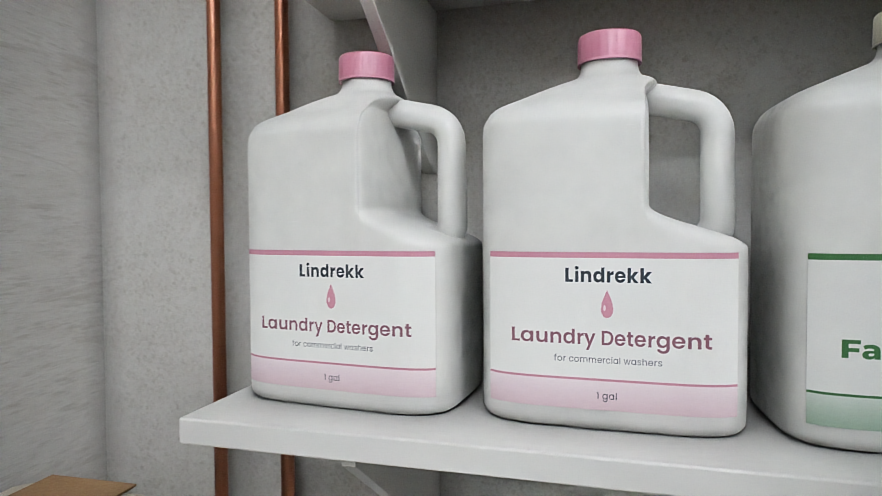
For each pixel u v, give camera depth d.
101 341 0.818
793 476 0.347
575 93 0.434
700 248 0.399
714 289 0.399
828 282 0.380
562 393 0.426
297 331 0.483
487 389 0.456
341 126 0.465
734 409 0.402
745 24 0.599
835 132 0.376
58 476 0.615
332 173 0.468
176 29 0.776
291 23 0.732
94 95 0.806
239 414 0.466
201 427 0.454
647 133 0.410
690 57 0.613
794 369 0.396
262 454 0.762
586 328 0.420
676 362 0.404
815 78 0.584
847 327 0.376
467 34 0.674
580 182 0.419
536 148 0.427
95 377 0.808
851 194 0.373
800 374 0.392
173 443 0.797
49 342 0.742
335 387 0.473
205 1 0.763
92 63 0.802
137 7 0.791
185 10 0.771
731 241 0.401
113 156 0.808
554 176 0.424
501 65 0.665
